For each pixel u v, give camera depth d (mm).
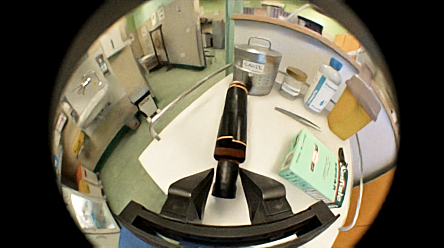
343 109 136
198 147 179
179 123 210
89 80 335
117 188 694
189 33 1475
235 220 109
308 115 227
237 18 284
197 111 229
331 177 93
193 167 158
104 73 534
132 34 1750
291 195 124
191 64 2214
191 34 1483
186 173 152
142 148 1069
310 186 99
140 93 1030
